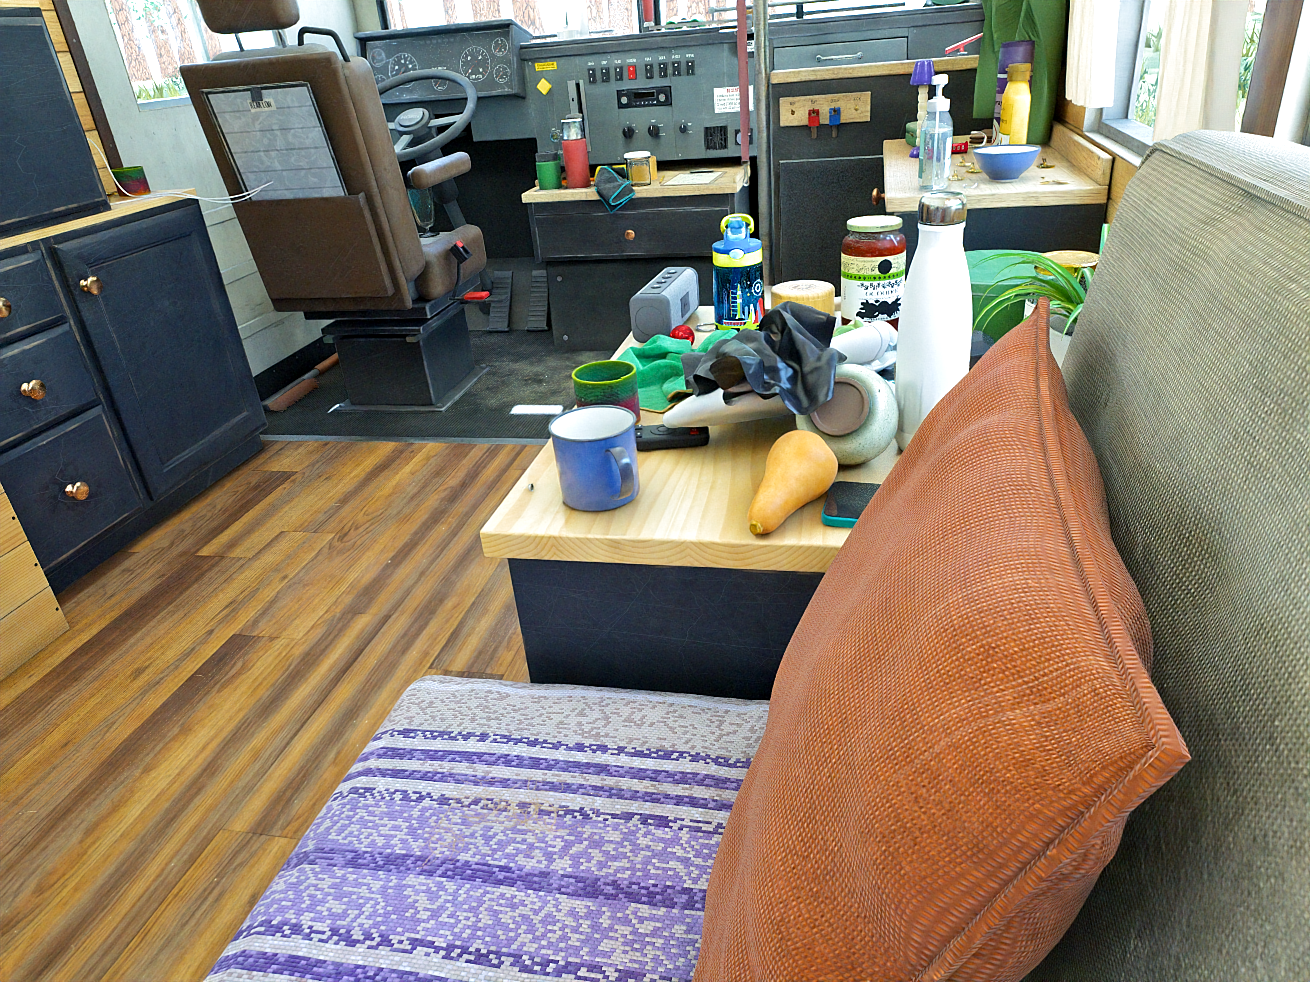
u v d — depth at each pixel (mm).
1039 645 281
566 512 873
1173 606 374
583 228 2981
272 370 3055
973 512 382
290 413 2898
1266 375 330
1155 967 318
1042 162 1530
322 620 1817
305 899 668
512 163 3498
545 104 3107
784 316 897
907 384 884
